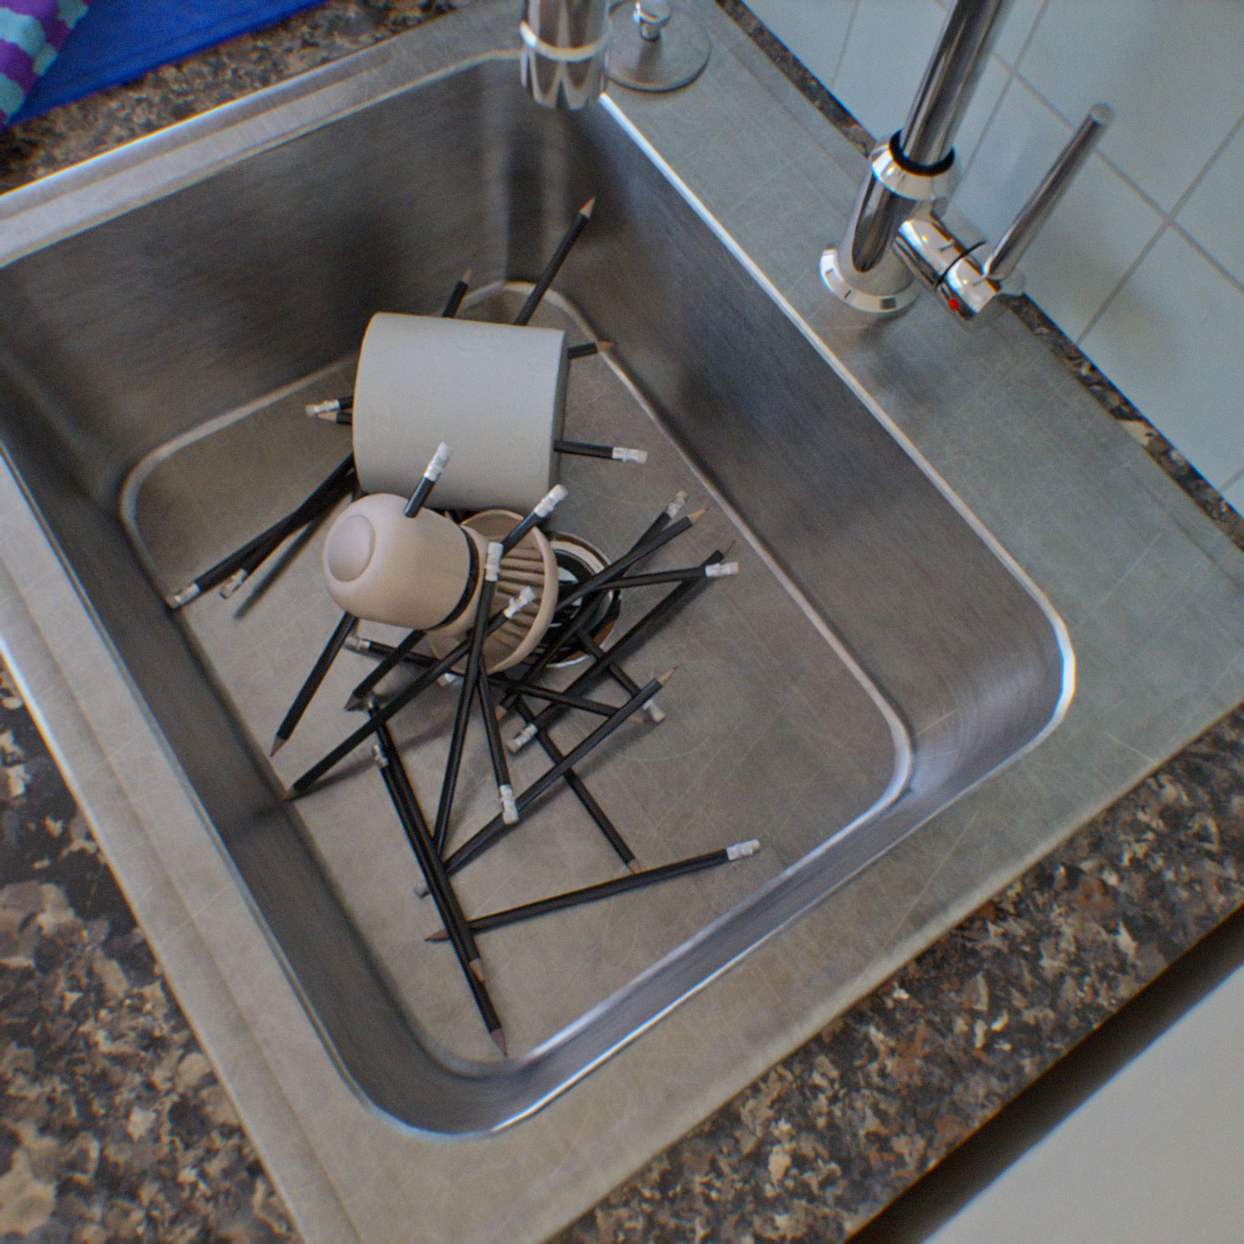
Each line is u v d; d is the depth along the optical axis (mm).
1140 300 498
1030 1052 415
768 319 559
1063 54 466
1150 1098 378
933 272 487
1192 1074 373
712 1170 392
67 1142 382
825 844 612
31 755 434
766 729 636
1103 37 446
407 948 576
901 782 627
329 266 647
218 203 569
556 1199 382
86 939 409
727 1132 397
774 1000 414
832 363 533
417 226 663
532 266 735
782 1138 398
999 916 434
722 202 565
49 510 494
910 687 618
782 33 611
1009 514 504
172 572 650
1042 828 445
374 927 579
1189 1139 330
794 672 651
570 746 625
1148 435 529
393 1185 382
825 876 496
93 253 549
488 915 577
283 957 411
